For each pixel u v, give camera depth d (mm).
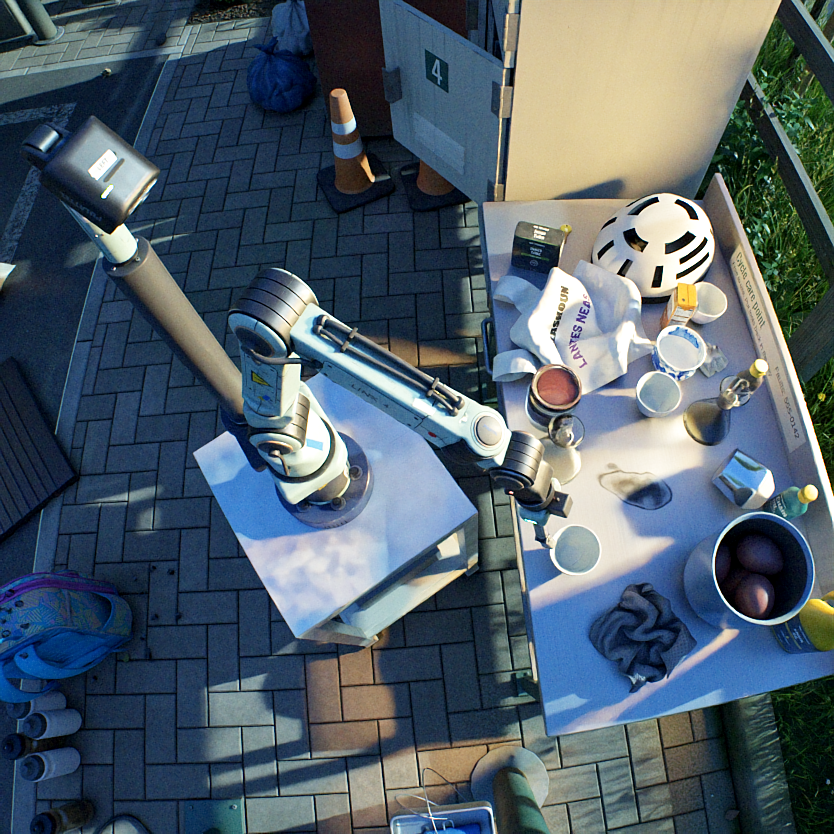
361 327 2010
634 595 864
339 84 2065
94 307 1929
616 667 840
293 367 583
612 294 1079
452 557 1505
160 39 2592
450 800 1426
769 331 1043
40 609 1158
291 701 1486
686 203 1093
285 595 918
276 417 667
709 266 1133
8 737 1173
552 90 1030
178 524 1652
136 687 1435
